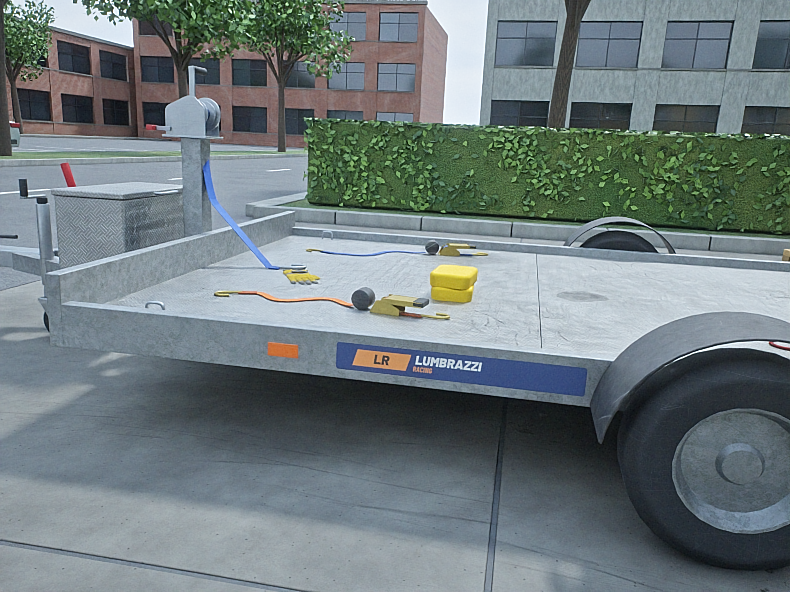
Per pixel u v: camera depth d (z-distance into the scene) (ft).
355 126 22.841
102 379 7.424
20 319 9.560
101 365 7.858
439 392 7.477
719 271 9.636
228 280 7.578
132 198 7.913
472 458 5.944
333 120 22.851
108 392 7.067
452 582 4.264
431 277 7.101
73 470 5.447
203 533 4.664
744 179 20.679
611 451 6.220
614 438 6.504
